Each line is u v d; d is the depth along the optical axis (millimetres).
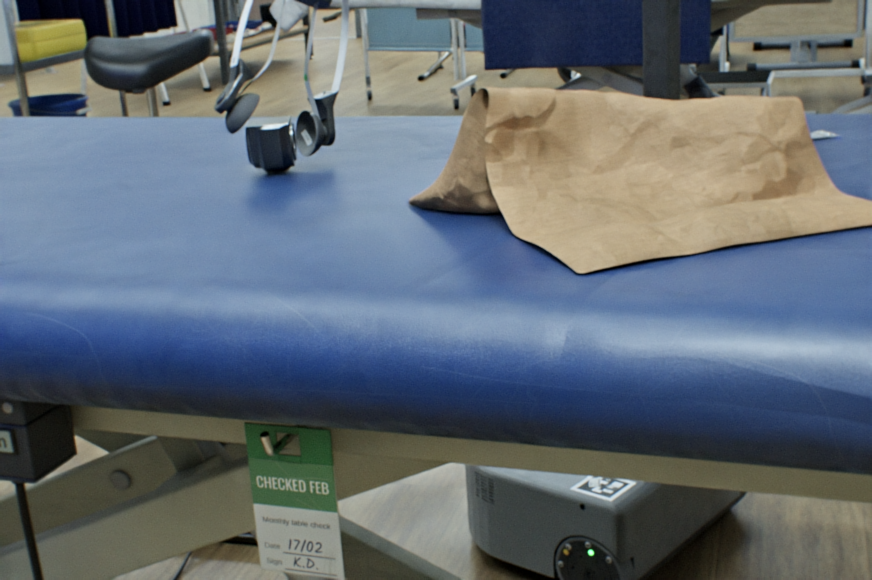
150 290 739
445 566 1686
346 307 692
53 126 1357
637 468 744
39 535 1089
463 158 822
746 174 820
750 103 836
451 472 1966
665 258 718
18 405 824
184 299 726
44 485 1383
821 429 597
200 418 840
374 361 672
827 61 6282
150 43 3632
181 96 6508
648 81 1621
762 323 620
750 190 815
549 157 829
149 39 3670
